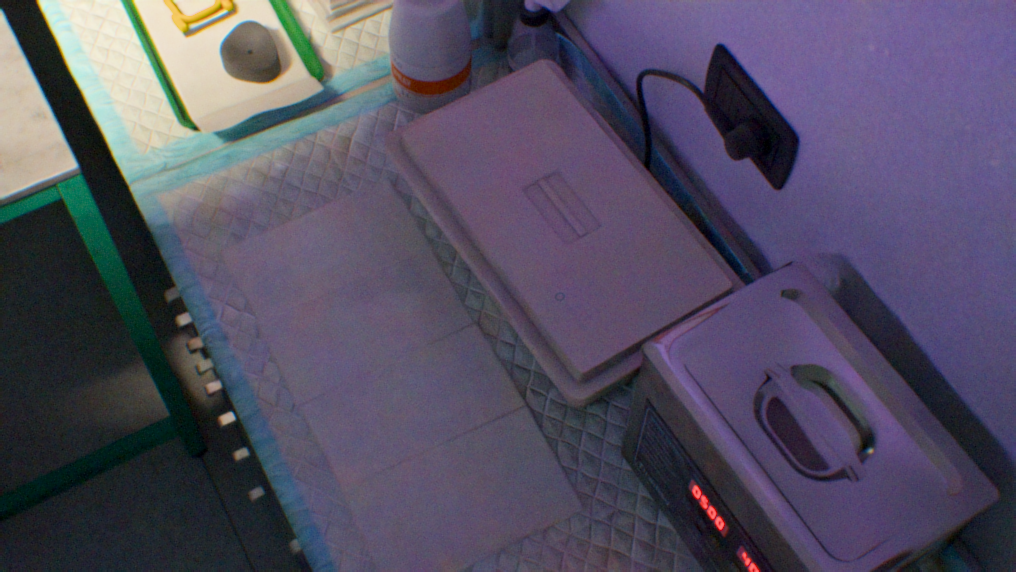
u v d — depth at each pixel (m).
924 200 1.017
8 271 2.427
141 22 1.566
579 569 1.223
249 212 1.428
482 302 1.375
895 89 0.991
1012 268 0.952
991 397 1.047
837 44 1.036
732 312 1.104
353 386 1.315
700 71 1.268
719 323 1.099
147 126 1.487
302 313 1.358
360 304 1.367
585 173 1.325
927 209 1.018
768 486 1.020
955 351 1.066
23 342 2.348
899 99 0.991
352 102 1.514
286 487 1.258
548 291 1.249
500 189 1.312
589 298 1.246
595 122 1.361
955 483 1.029
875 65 1.001
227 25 1.567
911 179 1.021
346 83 1.528
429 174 1.323
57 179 1.514
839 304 1.211
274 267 1.389
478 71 1.544
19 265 2.434
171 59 1.536
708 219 1.352
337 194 1.444
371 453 1.278
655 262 1.270
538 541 1.237
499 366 1.332
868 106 1.033
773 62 1.137
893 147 1.025
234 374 1.321
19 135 1.535
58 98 2.648
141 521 2.175
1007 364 1.008
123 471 2.222
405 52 1.423
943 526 1.007
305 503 1.250
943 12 0.902
